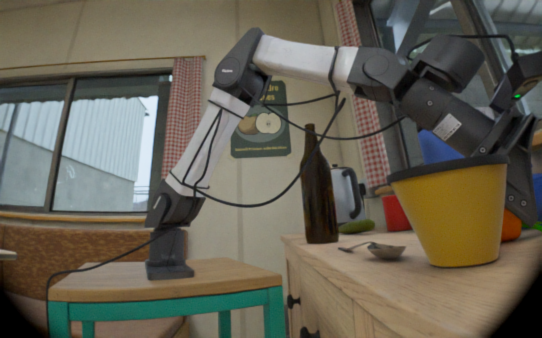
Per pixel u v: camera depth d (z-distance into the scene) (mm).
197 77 1751
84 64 1849
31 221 1443
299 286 650
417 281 183
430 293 151
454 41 344
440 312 117
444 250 208
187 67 1828
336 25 1642
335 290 324
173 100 1686
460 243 200
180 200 473
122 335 895
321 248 476
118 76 1865
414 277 197
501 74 563
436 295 145
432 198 214
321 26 1997
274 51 483
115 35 1944
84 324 479
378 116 1125
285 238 859
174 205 473
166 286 347
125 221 1419
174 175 492
